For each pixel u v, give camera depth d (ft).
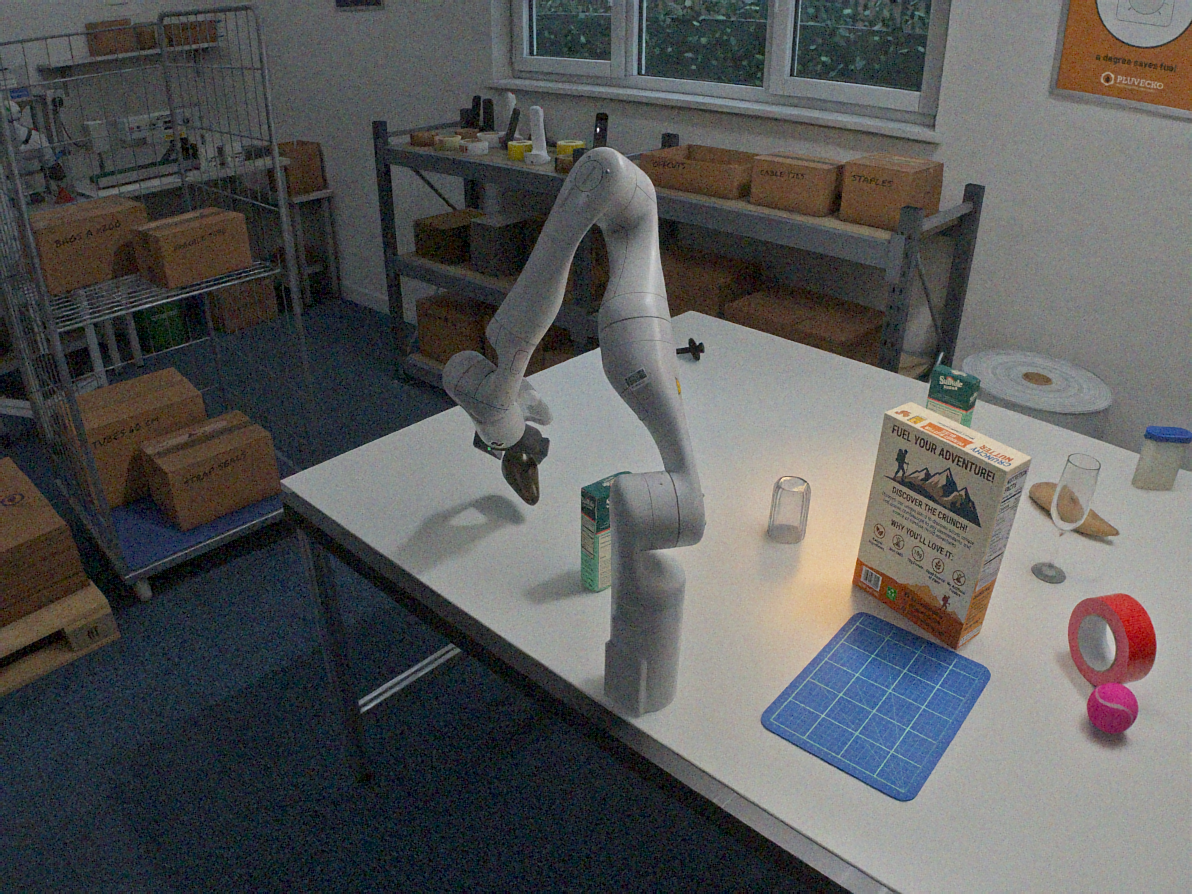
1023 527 4.883
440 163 10.721
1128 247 7.360
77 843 5.969
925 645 3.994
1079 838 3.013
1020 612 4.207
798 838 3.095
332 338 14.934
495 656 4.021
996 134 7.805
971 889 2.857
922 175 7.394
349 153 15.035
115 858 5.886
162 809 6.314
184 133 13.492
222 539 8.617
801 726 3.563
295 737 7.039
